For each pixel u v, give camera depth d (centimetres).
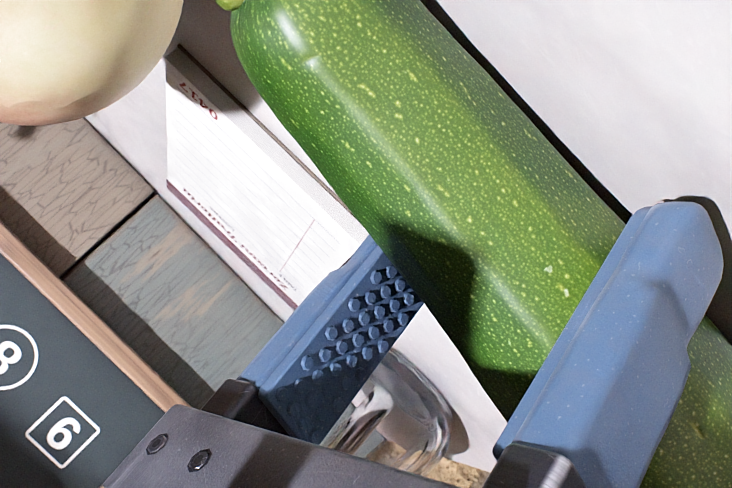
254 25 14.4
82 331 44.0
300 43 14.0
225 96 27.2
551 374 12.0
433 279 15.3
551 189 15.0
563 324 14.5
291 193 28.1
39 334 43.6
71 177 46.1
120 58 19.4
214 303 48.1
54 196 45.6
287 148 27.2
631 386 11.7
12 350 43.1
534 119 16.3
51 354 43.7
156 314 46.9
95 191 46.4
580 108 15.0
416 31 14.6
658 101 13.5
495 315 14.9
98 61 19.0
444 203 14.6
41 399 43.3
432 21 15.1
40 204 45.3
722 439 14.6
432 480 10.4
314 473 11.6
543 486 10.2
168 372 46.8
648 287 12.4
